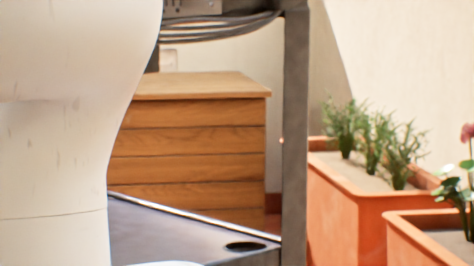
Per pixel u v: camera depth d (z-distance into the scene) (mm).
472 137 3104
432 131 3679
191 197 4484
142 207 2221
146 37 682
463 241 3097
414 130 3820
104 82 683
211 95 4419
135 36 675
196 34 1761
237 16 1827
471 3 3384
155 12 685
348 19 4415
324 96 4718
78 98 690
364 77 4263
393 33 3977
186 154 4456
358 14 4307
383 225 3438
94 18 656
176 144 4442
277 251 1939
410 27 3830
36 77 660
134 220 2132
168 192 4465
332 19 4596
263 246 1994
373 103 4180
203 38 1777
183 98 4401
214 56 4957
